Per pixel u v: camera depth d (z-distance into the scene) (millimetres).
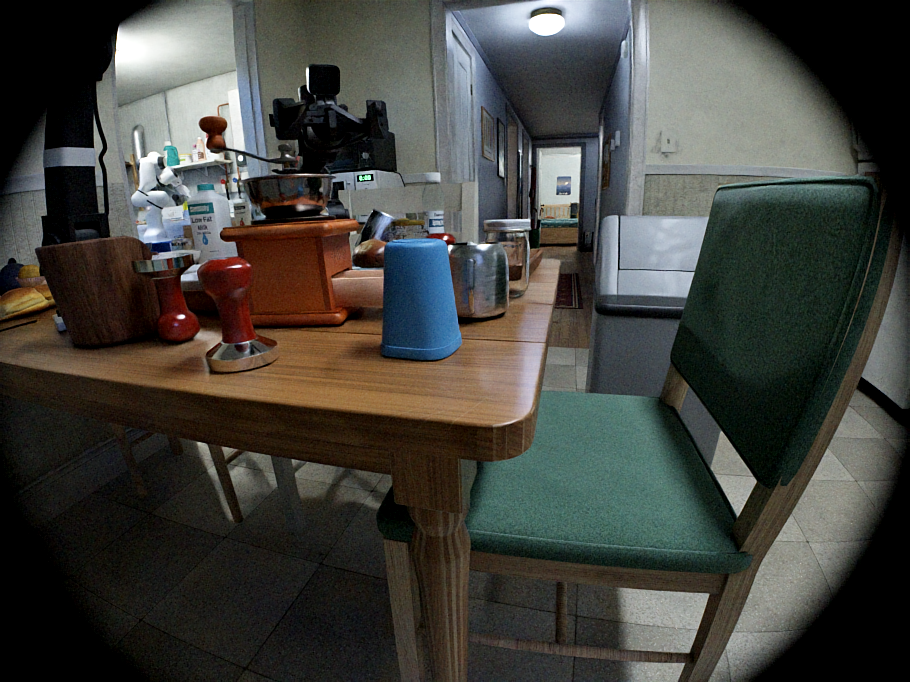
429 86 2103
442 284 324
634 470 581
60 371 338
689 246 980
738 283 522
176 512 1162
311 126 580
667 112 1852
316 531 1097
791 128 1708
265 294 445
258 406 274
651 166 1948
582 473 585
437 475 323
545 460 620
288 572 958
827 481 1147
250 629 801
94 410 458
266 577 942
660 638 747
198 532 1084
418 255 309
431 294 319
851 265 317
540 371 304
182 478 1328
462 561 373
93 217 476
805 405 362
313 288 440
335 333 419
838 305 331
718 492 533
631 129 1925
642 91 1838
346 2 2034
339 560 997
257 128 1937
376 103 538
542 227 8897
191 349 386
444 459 315
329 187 445
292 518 1065
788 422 380
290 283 439
